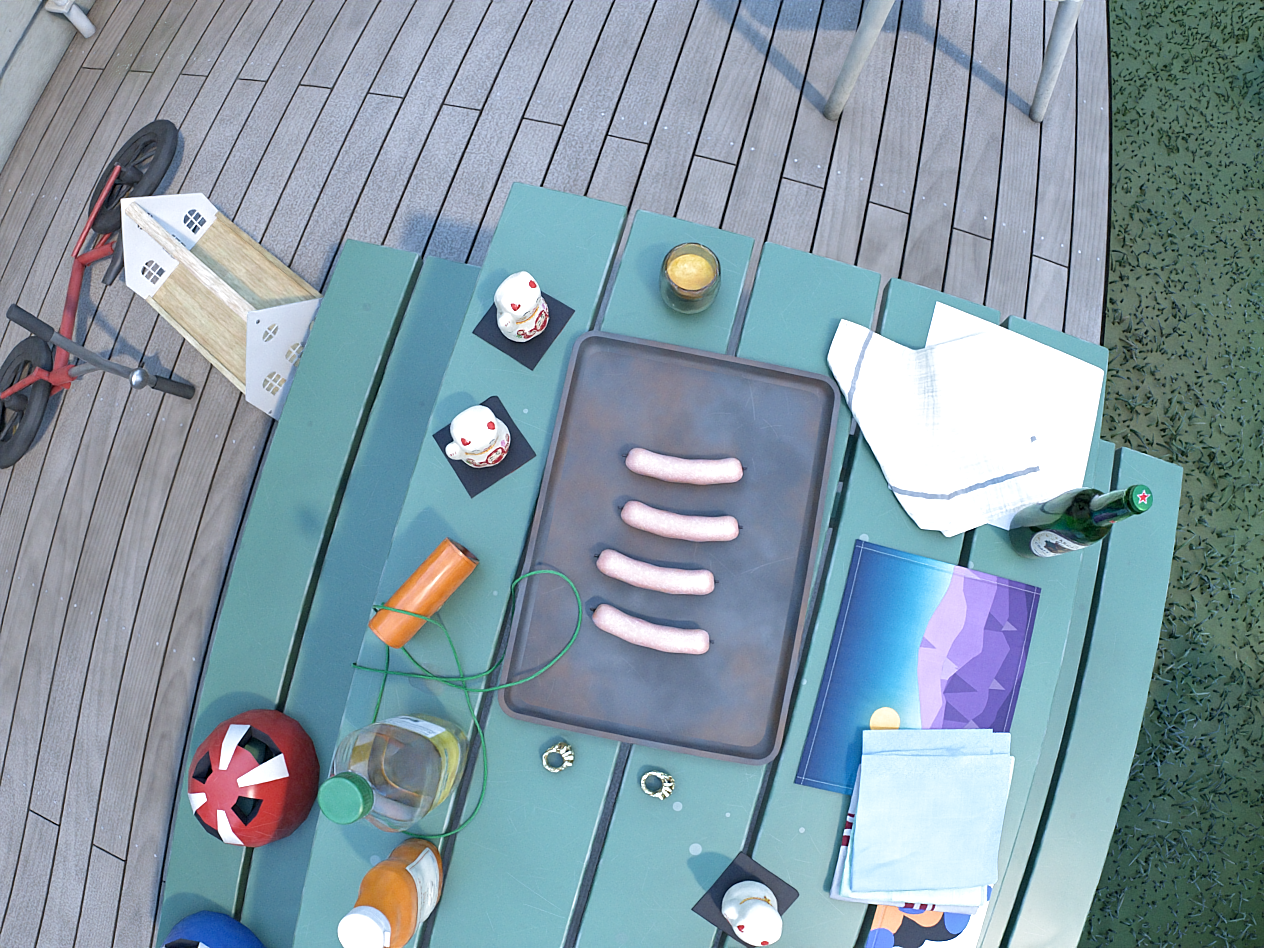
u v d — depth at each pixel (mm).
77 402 1631
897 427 874
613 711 830
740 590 853
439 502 869
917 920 788
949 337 905
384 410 1186
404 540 861
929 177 1734
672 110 1758
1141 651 1125
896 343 897
